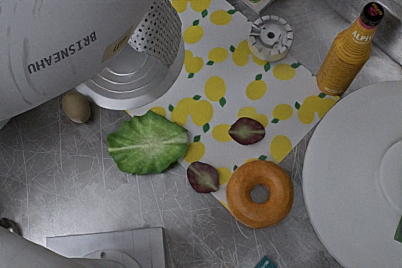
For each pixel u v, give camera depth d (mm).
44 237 748
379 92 627
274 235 742
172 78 807
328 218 586
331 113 627
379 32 786
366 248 571
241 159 773
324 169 598
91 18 245
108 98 797
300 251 735
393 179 572
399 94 620
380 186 575
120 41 278
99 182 768
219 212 753
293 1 843
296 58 816
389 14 731
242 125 782
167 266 733
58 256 453
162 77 805
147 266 718
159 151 772
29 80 238
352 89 800
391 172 574
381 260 567
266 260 716
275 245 738
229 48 822
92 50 256
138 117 787
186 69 814
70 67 251
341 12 825
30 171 775
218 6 843
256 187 762
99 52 263
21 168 776
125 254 713
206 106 796
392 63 811
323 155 605
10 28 219
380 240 570
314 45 821
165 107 797
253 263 732
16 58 226
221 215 752
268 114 791
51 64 240
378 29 782
